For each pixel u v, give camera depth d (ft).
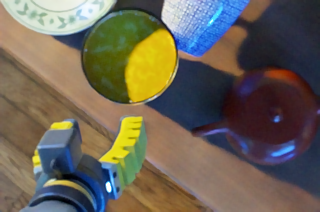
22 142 5.228
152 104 2.667
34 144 5.227
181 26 2.372
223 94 2.666
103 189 1.653
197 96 2.667
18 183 5.219
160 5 2.679
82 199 1.568
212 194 2.654
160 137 2.663
